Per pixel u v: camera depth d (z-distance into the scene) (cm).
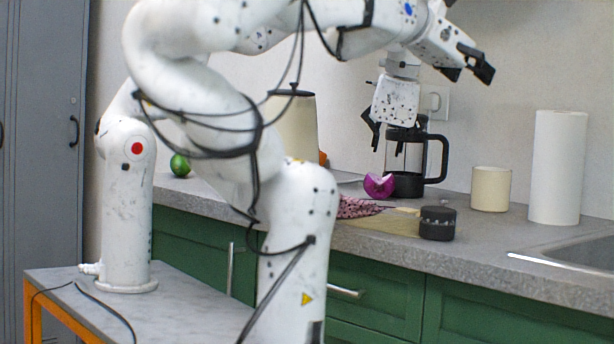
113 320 161.1
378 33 138.5
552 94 219.1
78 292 176.5
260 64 284.6
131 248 178.9
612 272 157.0
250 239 205.9
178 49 115.0
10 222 316.6
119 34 332.4
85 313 163.7
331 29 143.2
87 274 181.0
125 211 177.6
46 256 328.9
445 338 172.3
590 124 212.9
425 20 150.1
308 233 129.6
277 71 279.9
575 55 214.3
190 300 176.9
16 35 308.5
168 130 316.3
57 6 318.3
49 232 328.6
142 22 116.3
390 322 180.9
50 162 325.2
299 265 130.2
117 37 333.4
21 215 319.4
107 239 179.3
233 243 203.9
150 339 152.5
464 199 227.5
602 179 211.6
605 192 211.3
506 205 212.1
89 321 159.7
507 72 227.1
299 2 128.7
